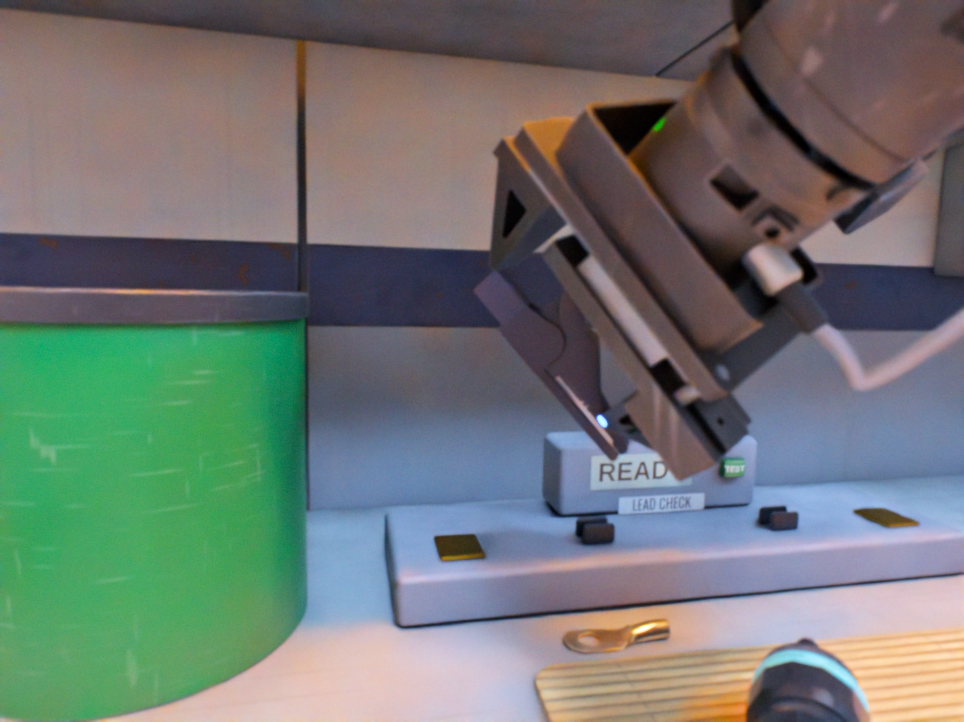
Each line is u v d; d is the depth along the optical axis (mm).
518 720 242
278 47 432
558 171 193
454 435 491
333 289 458
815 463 568
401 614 303
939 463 600
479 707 249
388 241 463
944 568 373
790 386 553
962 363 592
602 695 254
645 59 451
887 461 586
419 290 472
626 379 518
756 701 209
